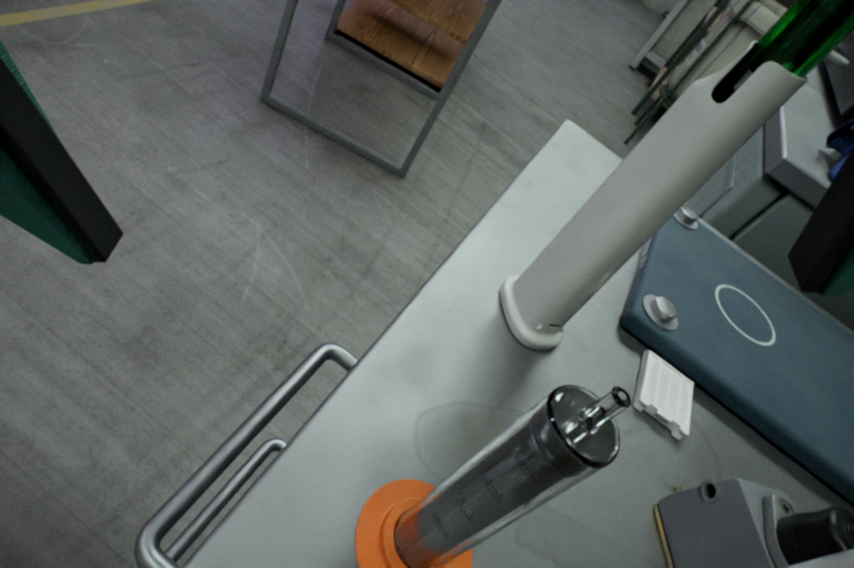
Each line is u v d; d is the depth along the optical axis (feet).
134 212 4.156
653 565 0.733
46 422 3.069
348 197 5.275
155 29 5.619
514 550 0.663
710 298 1.135
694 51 8.118
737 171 1.725
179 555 1.171
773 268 1.612
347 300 4.499
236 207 4.610
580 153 1.402
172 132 4.831
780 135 1.580
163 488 3.109
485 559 0.641
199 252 4.181
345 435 0.663
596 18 12.652
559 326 0.877
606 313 1.032
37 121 0.207
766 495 0.689
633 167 0.720
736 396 0.978
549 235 1.112
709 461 0.902
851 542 0.583
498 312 0.909
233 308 4.008
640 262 1.166
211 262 4.172
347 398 0.695
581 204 1.244
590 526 0.729
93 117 4.560
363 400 0.703
